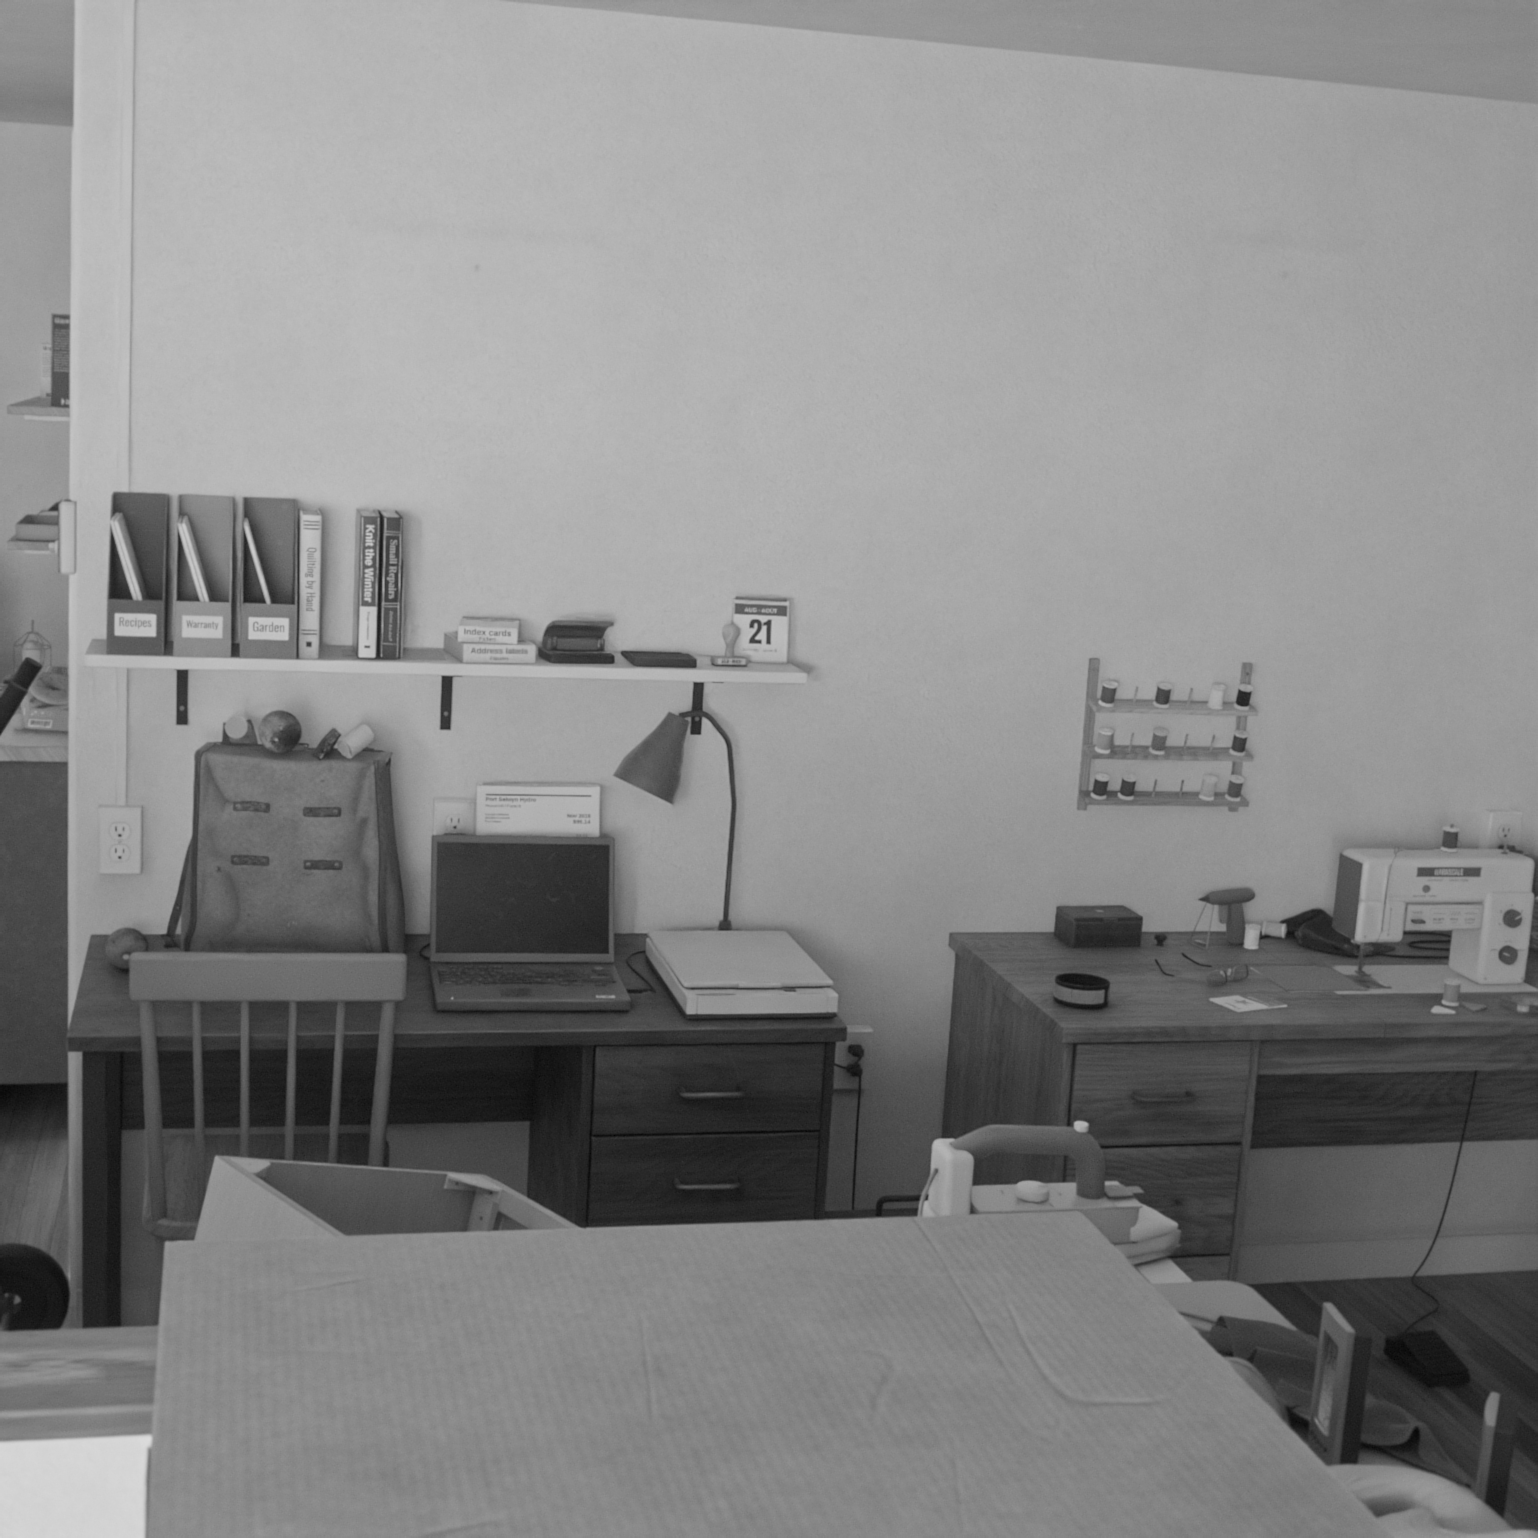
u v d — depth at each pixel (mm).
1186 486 4170
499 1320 1283
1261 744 4306
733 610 3951
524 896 3763
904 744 4136
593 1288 1335
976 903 4229
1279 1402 1878
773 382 3952
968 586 4107
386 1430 1144
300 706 3865
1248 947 4229
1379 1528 1102
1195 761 4280
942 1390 1227
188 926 3571
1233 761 4285
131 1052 3854
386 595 3682
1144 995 3859
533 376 3852
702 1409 1188
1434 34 3490
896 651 4098
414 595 3875
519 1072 4024
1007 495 4092
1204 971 4043
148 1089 3304
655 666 3813
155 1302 3404
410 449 3827
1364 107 4113
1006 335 4035
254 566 3786
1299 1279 4542
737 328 3919
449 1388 1195
